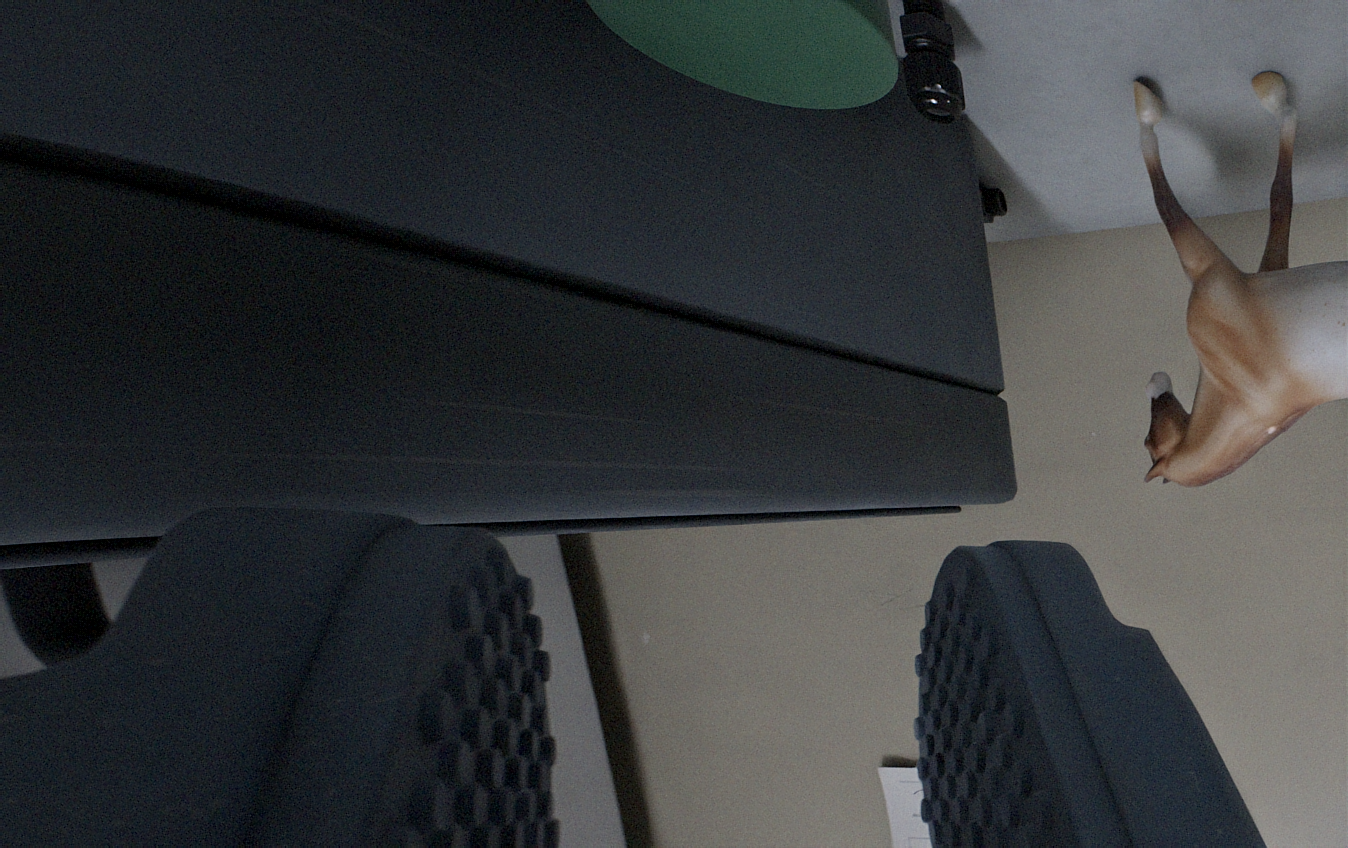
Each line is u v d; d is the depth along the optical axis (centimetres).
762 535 52.9
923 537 50.5
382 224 13.1
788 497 20.8
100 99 10.2
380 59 13.1
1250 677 47.7
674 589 55.2
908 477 25.6
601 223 16.3
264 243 11.7
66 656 23.7
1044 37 25.5
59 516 9.9
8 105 9.4
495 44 14.7
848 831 56.4
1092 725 5.2
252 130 11.6
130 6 10.4
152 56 10.6
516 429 14.7
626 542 55.2
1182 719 5.6
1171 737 5.4
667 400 17.5
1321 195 39.4
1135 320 44.8
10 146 9.5
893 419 25.0
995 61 26.7
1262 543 45.9
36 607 23.9
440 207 13.7
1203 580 47.1
